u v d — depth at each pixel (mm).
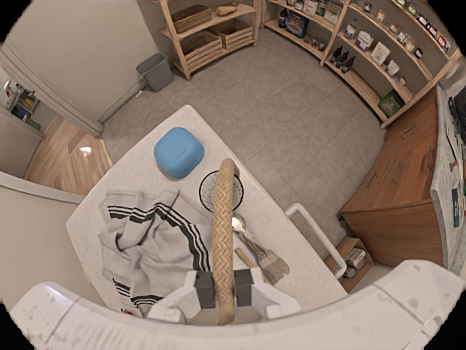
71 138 1446
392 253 611
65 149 1420
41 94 565
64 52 559
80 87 930
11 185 196
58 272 263
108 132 1399
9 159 960
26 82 366
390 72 806
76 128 1473
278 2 1137
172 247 325
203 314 288
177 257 312
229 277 77
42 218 318
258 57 1504
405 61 665
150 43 1114
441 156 268
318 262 304
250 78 1432
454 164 227
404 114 1006
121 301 280
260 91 1389
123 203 355
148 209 339
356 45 926
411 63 609
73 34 505
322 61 1389
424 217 327
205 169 364
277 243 321
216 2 1061
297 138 1269
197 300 71
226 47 1380
